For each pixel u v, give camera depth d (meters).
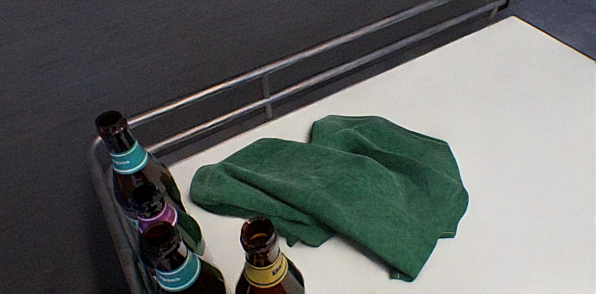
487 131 0.721
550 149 0.690
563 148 0.690
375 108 0.768
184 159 0.710
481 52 0.865
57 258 0.912
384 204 0.582
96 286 1.044
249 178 0.600
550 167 0.666
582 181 0.646
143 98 0.765
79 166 0.788
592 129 0.716
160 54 0.726
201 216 0.629
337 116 0.745
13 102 0.648
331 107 0.774
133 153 0.430
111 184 0.622
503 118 0.740
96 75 0.690
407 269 0.537
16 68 0.618
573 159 0.675
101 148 0.787
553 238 0.585
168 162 0.706
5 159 0.701
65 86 0.674
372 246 0.541
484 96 0.778
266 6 0.776
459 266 0.563
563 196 0.630
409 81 0.813
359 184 0.595
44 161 0.742
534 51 0.861
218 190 0.594
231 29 0.768
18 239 0.823
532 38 0.890
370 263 0.571
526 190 0.639
